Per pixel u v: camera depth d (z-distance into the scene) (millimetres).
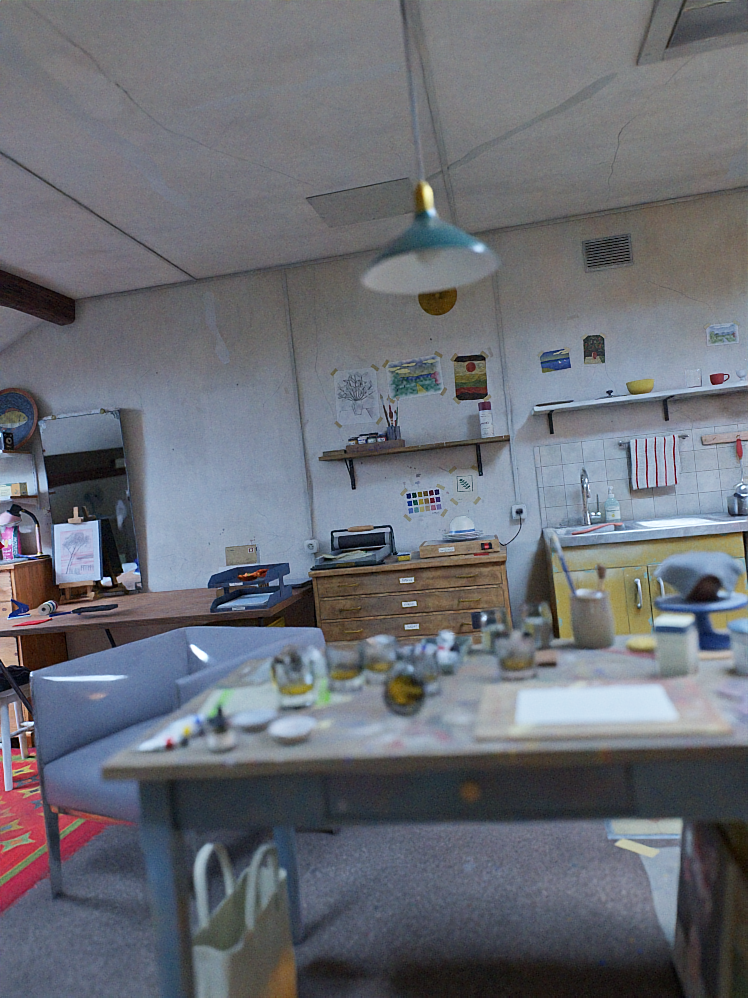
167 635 2732
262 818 1268
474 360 3783
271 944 1586
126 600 3842
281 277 3967
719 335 3564
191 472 4081
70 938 2047
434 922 1936
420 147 2762
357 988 1713
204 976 1444
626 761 1104
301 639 2402
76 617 3365
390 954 1823
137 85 2182
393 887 2126
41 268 3632
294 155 2720
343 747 1223
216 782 1282
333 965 1805
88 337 4181
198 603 3400
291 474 3975
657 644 1428
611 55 2289
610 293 3656
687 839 1631
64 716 2295
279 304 3971
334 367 3921
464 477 3802
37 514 4259
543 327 3718
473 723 1275
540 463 3724
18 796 3162
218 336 4037
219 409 4044
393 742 1222
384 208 3306
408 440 3854
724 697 1274
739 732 1110
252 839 2524
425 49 2137
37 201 2885
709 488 3579
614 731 1143
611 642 1709
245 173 2825
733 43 2274
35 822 2866
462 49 2171
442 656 1687
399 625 3290
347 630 3334
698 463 3587
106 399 4167
